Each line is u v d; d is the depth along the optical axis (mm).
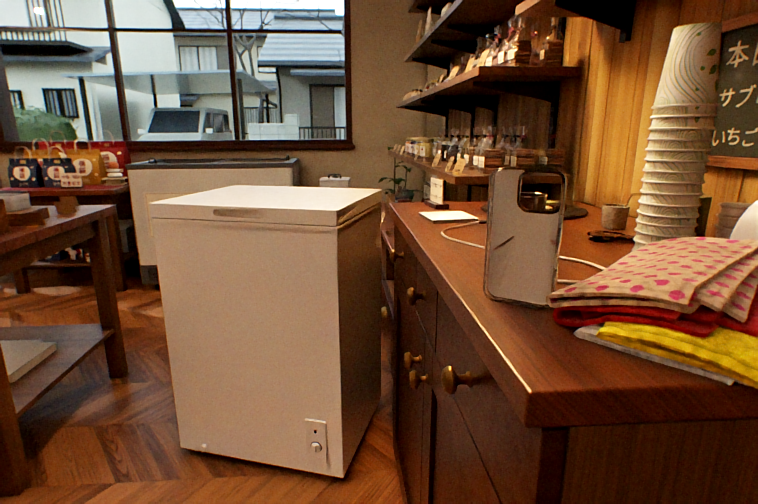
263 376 1380
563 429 360
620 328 408
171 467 1479
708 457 371
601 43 1154
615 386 353
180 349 1435
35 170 3008
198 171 2934
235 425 1455
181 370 1455
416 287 939
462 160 1308
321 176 3627
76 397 1874
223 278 1330
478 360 523
